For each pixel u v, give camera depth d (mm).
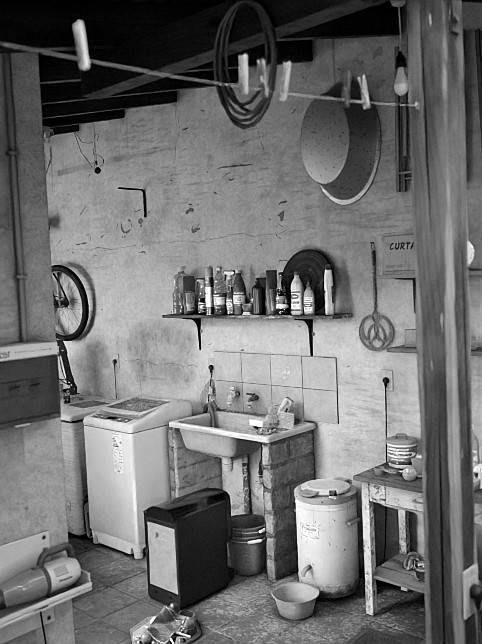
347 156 3947
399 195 3978
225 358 4986
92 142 5863
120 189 5660
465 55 3660
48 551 2354
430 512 1771
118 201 5688
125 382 5802
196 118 5021
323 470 4486
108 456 4801
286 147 4495
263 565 4415
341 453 4381
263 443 4228
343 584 3925
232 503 5063
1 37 2172
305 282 4385
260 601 4009
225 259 4931
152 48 2355
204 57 2241
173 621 3782
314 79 4310
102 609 4000
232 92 2102
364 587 4126
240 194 4790
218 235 4959
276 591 3907
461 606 1742
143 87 4137
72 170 6084
